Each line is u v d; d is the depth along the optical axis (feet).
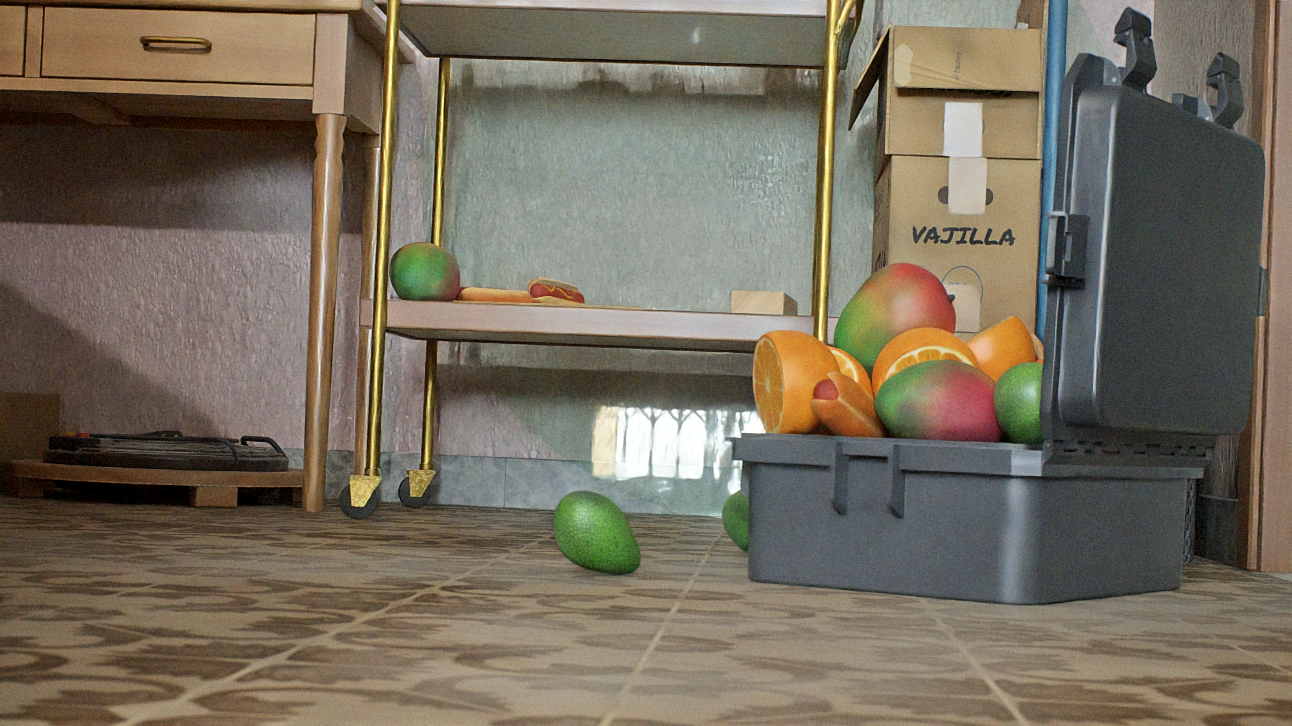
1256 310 6.746
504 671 3.748
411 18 9.449
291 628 4.336
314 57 9.570
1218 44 9.030
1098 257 5.652
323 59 9.551
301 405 10.928
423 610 4.867
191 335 10.977
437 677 3.620
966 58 8.790
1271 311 7.862
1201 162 6.181
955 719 3.360
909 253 8.867
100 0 9.555
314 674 3.589
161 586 5.217
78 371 11.009
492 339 10.169
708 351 10.227
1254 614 5.805
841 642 4.531
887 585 5.972
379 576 5.841
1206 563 8.329
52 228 11.043
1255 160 6.571
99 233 11.025
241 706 3.165
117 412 10.989
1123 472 6.189
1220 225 6.341
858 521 6.031
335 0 9.481
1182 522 6.676
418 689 3.450
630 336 8.972
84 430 10.997
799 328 8.923
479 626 4.546
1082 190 5.682
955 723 3.312
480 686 3.522
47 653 3.728
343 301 10.931
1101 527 6.130
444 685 3.515
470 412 10.870
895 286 6.402
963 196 8.856
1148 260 5.878
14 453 10.213
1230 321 6.458
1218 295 6.359
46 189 11.051
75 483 9.681
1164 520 6.546
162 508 9.215
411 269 9.051
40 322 11.031
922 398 5.889
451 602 5.111
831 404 5.886
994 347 6.356
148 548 6.588
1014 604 5.769
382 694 3.369
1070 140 5.673
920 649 4.452
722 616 5.041
